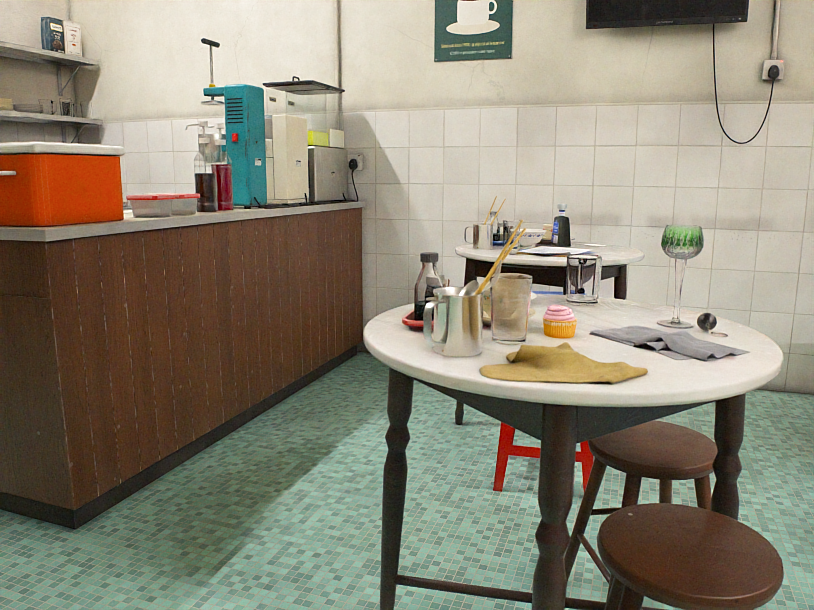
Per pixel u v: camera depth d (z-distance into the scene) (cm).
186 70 397.0
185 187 411.9
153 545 182.3
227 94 268.5
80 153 185.2
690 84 307.1
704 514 112.9
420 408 295.4
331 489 217.6
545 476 94.6
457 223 357.5
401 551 181.1
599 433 99.1
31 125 398.2
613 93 319.4
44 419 182.3
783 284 308.9
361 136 366.6
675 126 312.3
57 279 174.6
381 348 108.6
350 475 228.1
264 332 279.4
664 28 306.3
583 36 319.1
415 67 349.8
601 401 86.8
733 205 310.1
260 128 277.7
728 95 302.5
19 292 176.5
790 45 289.9
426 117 352.3
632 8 300.7
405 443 134.0
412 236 367.4
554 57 325.5
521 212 344.8
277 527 193.2
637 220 326.2
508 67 333.8
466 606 157.2
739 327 124.7
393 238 371.4
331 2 358.6
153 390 214.6
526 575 169.8
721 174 309.4
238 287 258.4
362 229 376.7
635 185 323.4
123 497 208.0
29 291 175.1
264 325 279.0
